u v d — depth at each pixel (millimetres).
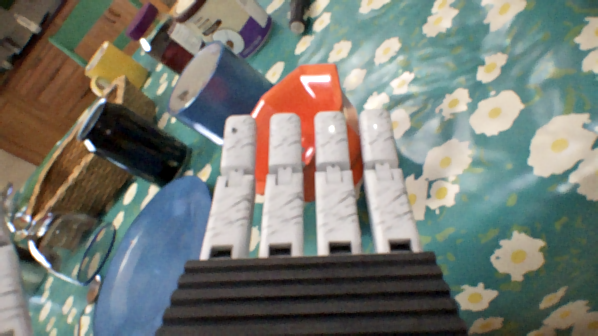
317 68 321
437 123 303
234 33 558
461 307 257
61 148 815
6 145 4098
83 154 829
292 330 104
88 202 685
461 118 290
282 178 183
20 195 1293
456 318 107
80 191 669
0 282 134
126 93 705
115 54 876
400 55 368
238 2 545
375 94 366
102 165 654
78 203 680
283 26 564
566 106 237
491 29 306
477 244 242
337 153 188
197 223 438
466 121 286
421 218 269
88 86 3848
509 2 302
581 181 221
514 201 235
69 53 1760
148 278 474
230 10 541
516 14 293
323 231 157
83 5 1654
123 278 506
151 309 438
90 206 691
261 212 397
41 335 631
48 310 661
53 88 3811
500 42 295
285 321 109
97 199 687
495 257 240
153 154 528
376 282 121
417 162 298
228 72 379
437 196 269
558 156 227
